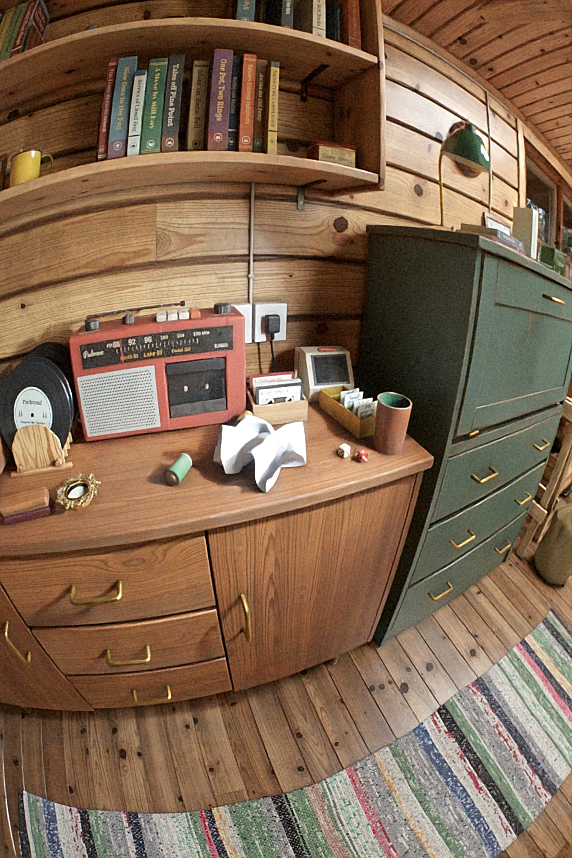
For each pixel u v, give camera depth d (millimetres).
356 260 885
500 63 590
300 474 561
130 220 633
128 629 510
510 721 639
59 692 520
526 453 909
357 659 969
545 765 430
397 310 786
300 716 799
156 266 706
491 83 727
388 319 826
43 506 415
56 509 436
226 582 546
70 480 468
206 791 564
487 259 532
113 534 418
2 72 214
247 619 550
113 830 368
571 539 991
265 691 871
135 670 564
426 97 732
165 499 489
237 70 452
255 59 440
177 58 399
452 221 938
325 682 901
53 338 654
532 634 905
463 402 648
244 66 442
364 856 381
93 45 302
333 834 458
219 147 496
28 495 407
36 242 551
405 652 974
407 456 613
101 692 563
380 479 570
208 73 459
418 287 700
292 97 632
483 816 384
